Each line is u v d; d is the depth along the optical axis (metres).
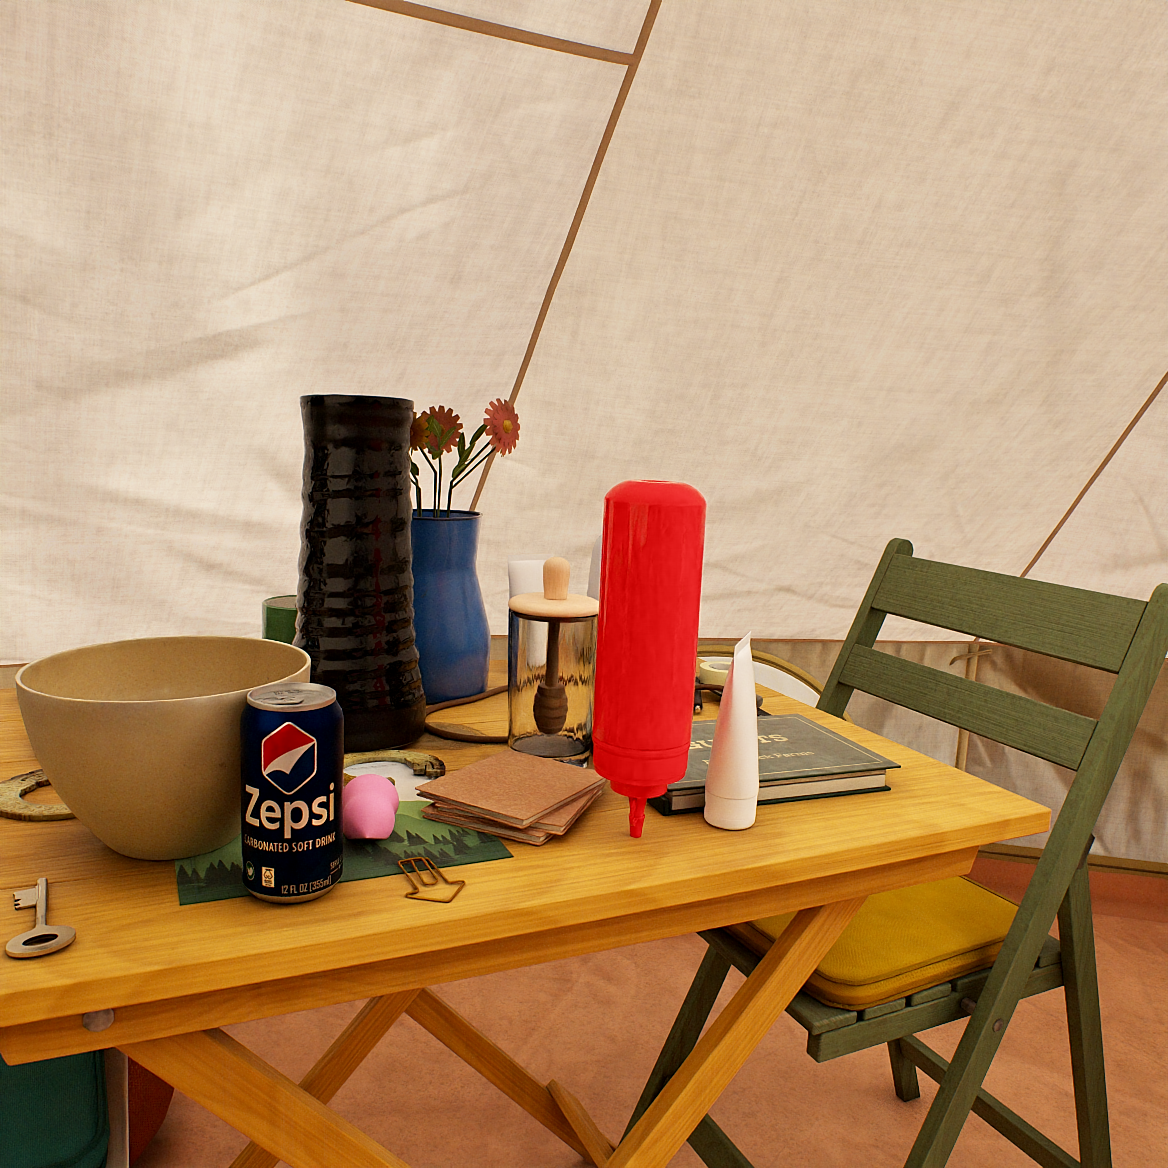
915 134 1.018
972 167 1.056
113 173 0.859
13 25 0.729
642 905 0.630
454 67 0.880
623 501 0.641
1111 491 1.623
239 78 0.821
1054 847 0.966
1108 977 1.848
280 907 0.574
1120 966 1.890
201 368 1.087
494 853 0.661
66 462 1.152
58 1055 0.516
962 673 2.125
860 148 1.031
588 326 1.241
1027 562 1.833
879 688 1.239
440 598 0.999
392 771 0.806
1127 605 1.004
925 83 0.970
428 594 0.996
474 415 1.352
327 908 0.576
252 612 1.629
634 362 1.293
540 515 1.583
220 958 0.518
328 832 0.578
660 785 0.667
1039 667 2.095
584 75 0.940
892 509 1.611
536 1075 1.498
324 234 0.991
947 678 1.158
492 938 0.587
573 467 1.479
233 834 0.642
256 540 1.429
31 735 0.587
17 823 0.667
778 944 0.801
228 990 0.550
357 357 1.160
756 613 1.926
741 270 1.166
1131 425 1.493
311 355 1.130
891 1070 1.546
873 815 0.763
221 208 0.924
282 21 0.791
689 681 0.666
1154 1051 1.616
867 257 1.155
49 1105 0.697
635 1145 0.759
